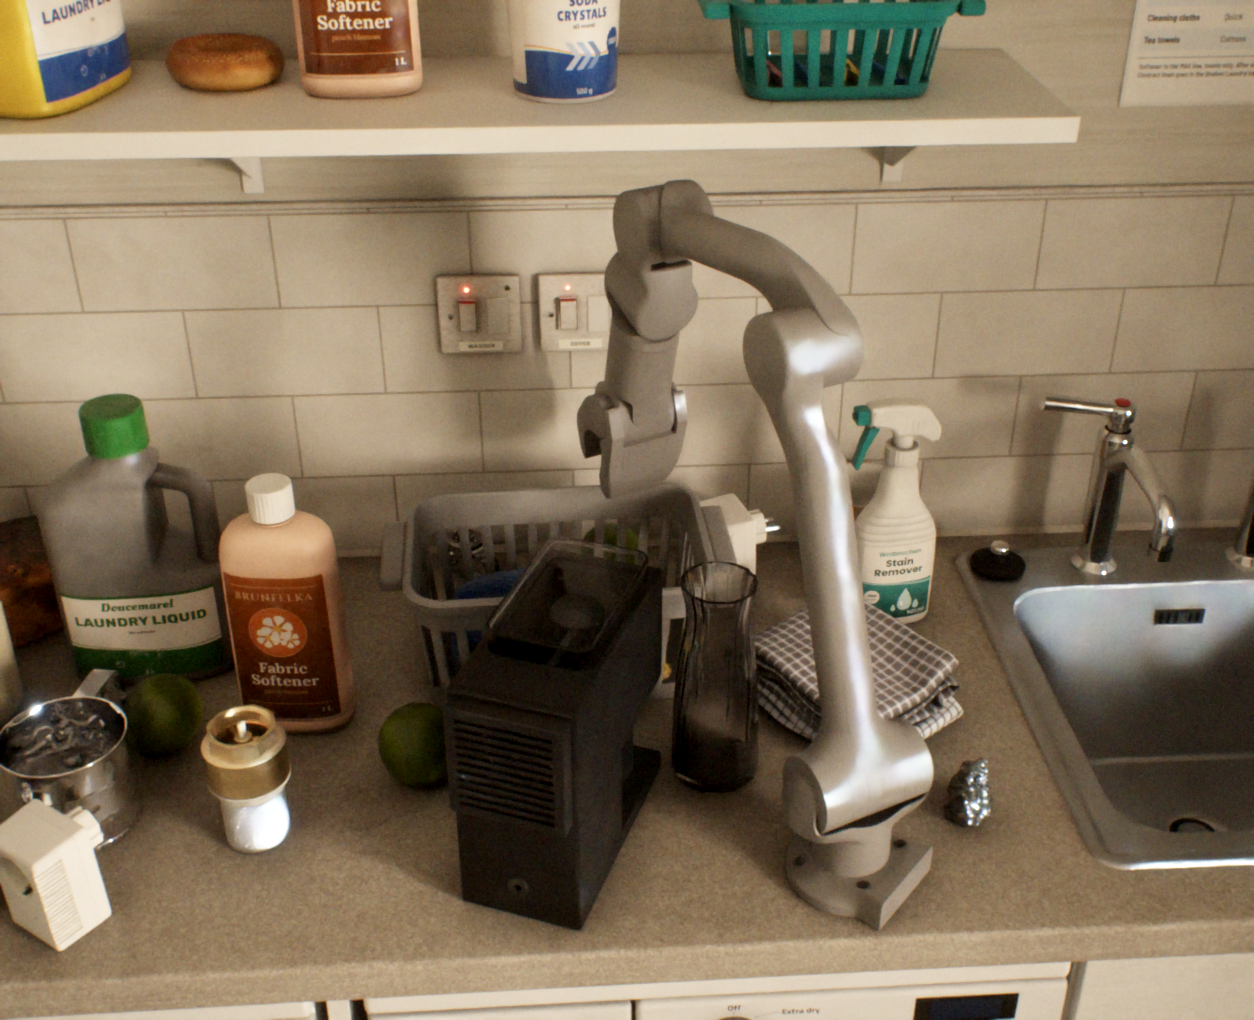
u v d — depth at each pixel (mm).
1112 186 1524
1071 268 1565
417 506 1498
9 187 1458
